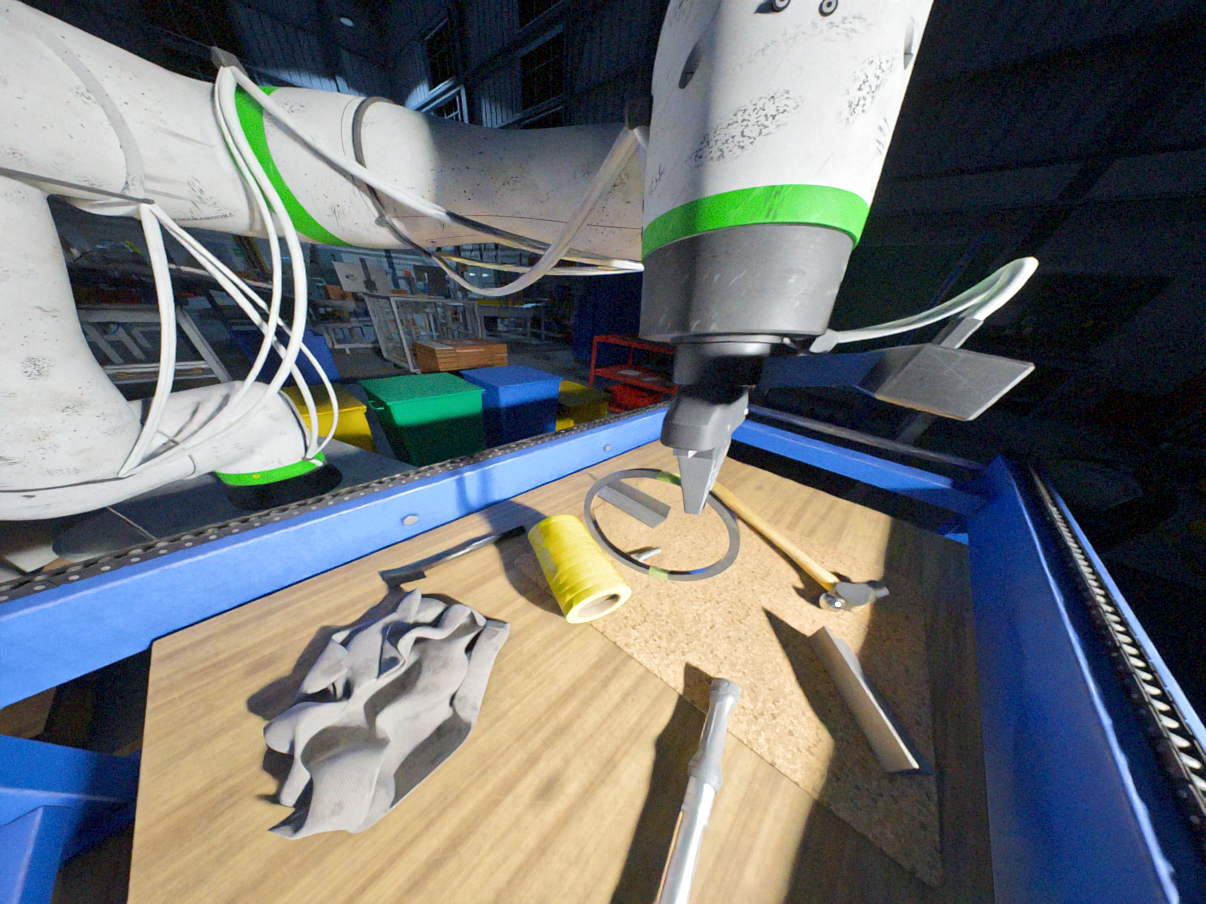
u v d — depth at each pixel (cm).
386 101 24.2
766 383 17.9
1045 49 336.3
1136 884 17.2
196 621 33.4
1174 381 354.1
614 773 24.8
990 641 37.1
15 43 16.8
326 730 25.5
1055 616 32.1
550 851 21.1
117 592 27.9
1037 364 370.2
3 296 20.8
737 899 19.9
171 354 28.9
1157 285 334.7
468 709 26.7
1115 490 91.5
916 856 21.9
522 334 734.8
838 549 50.1
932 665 34.4
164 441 38.2
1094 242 351.9
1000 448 281.2
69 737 66.6
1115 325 360.9
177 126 21.6
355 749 23.4
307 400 41.8
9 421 25.4
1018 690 30.2
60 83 17.9
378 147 23.1
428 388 148.1
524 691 29.3
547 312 737.5
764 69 10.9
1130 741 22.3
